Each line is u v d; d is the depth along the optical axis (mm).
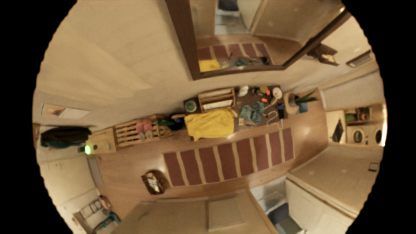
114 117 828
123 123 1163
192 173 1608
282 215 1072
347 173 588
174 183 1591
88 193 1166
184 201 1495
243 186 1595
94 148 1141
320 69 536
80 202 759
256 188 1590
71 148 1133
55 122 274
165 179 1602
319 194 731
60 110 231
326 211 472
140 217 1079
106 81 300
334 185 634
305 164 1535
